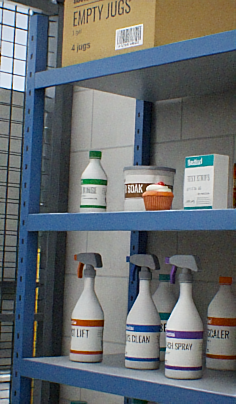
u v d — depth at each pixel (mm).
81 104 2933
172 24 2171
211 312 2245
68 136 2943
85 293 2309
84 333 2276
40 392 2785
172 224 1952
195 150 2539
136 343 2168
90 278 2314
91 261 2309
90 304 2293
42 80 2343
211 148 2494
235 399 1785
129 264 2638
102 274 2792
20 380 2316
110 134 2815
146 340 2167
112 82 2402
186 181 2044
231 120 2448
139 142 2647
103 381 2078
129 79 2354
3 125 2819
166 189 2092
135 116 2669
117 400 2697
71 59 2333
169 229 1957
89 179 2326
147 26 2142
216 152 2479
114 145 2797
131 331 2177
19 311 2340
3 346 2799
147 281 2205
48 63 2941
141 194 2173
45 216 2289
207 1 2268
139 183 2176
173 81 2358
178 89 2461
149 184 2172
